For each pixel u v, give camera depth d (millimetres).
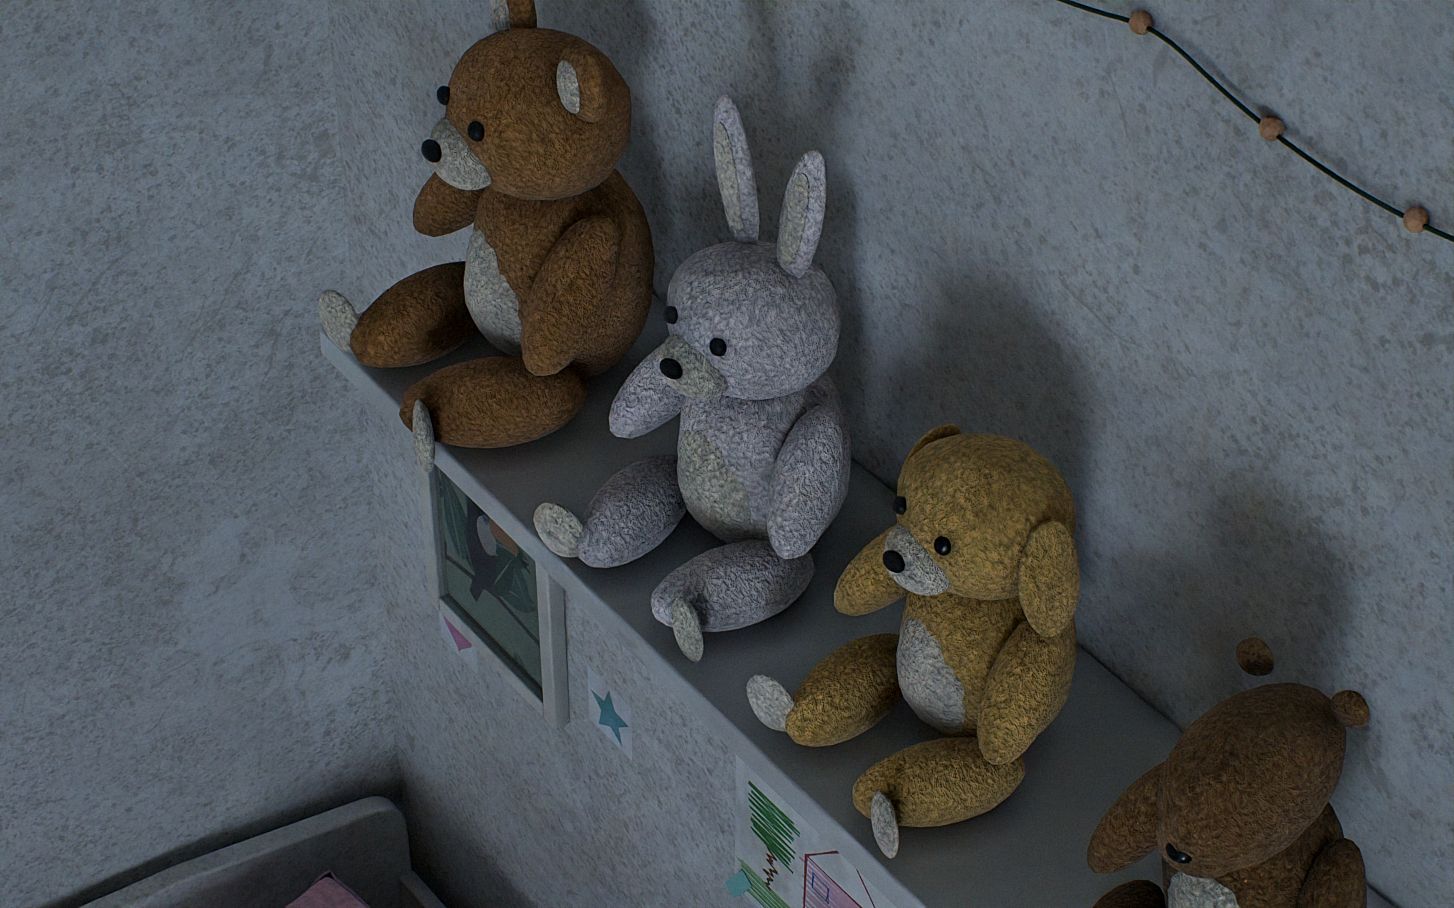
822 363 1653
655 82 1875
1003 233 1619
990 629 1562
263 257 2354
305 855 2723
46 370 2273
